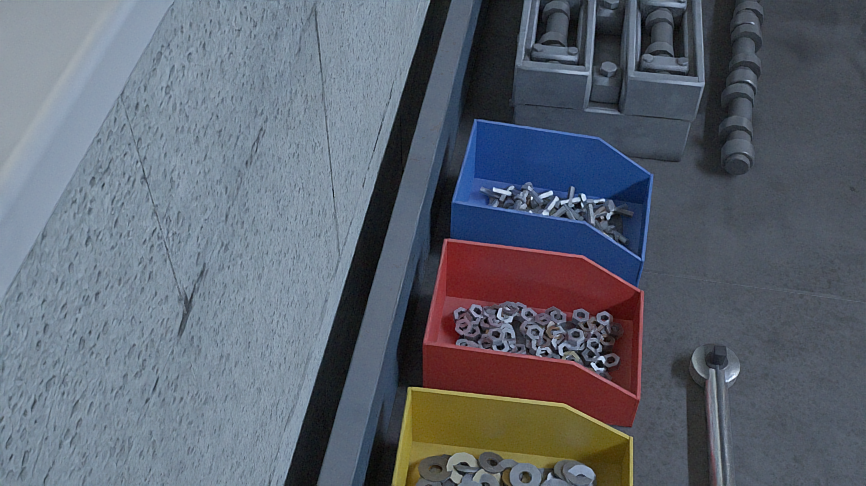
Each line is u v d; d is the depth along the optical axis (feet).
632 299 2.738
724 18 3.708
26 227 0.806
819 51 3.587
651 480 2.503
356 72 2.379
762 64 3.539
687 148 3.265
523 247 2.846
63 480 1.136
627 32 3.168
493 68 3.519
